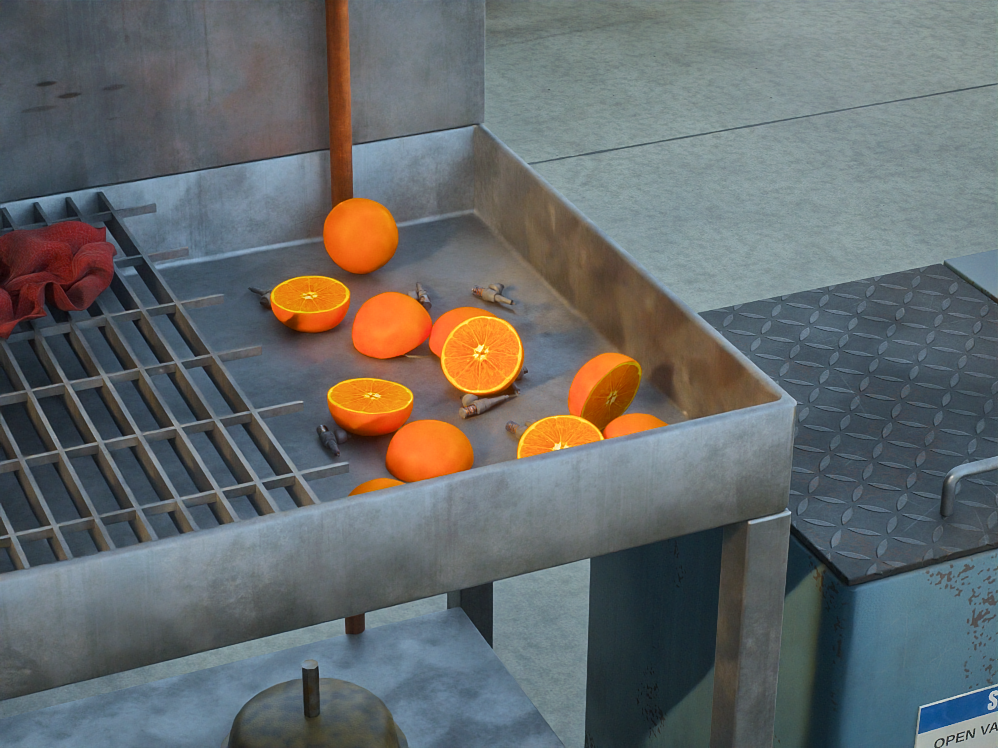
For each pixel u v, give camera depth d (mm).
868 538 1993
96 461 1704
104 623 1566
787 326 2348
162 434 1704
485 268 2154
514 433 1872
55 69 2018
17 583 1523
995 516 2026
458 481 1638
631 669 2408
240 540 1582
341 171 2146
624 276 1966
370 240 2105
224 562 1585
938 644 2016
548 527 1692
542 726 2265
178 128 2093
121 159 2084
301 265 2158
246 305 2083
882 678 2006
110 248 1905
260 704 2114
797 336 2329
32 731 2252
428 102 2189
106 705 2290
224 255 2171
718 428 1717
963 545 1984
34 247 1886
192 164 2115
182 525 1611
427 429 1822
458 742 2241
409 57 2159
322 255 2177
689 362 1880
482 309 2010
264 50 2094
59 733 2250
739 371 1799
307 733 2068
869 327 2347
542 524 1688
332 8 2069
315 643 2387
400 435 1821
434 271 2148
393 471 1817
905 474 2089
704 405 1869
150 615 1579
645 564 2321
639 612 2359
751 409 1728
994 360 2285
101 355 1996
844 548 1978
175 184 2118
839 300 2401
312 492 1626
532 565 1702
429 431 1819
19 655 1549
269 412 1734
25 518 1760
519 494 1666
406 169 2213
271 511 1611
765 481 1761
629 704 2432
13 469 1665
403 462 1807
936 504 2043
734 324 2351
